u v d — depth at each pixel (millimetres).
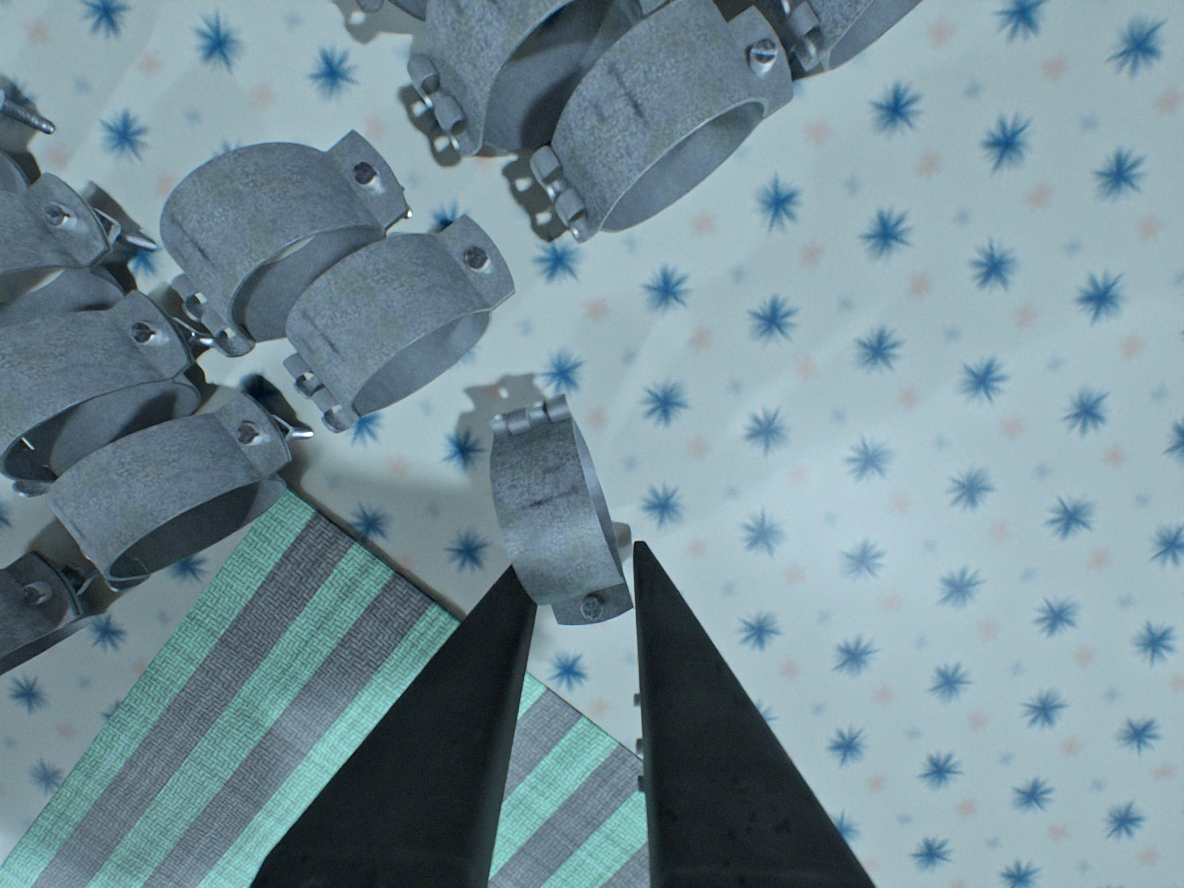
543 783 178
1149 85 140
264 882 70
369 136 148
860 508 161
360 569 167
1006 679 168
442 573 168
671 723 94
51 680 179
